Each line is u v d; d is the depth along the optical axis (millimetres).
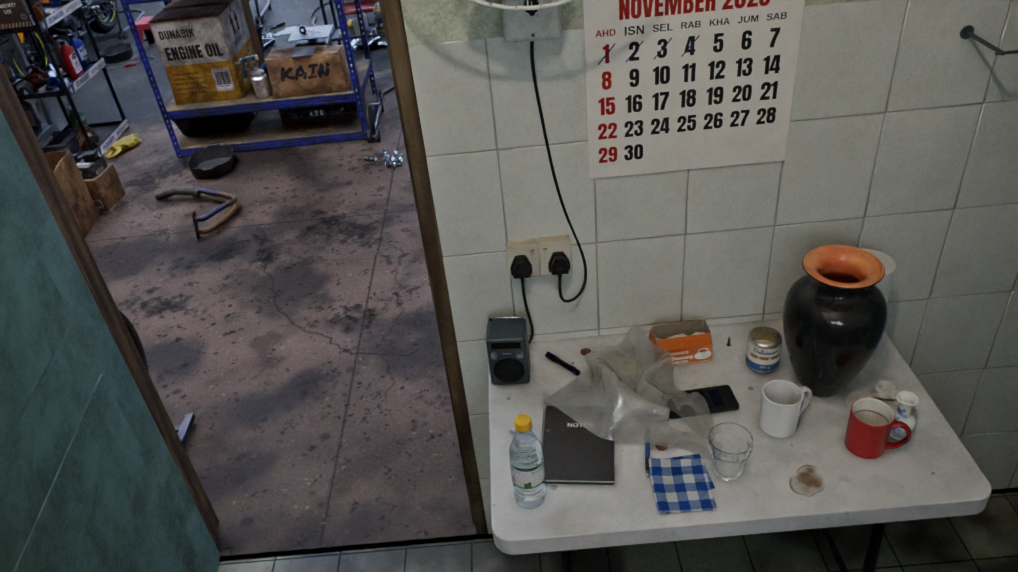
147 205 4357
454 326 1883
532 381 1801
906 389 1676
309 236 3914
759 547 2230
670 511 1466
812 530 2260
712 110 1580
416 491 2509
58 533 1495
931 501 1437
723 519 1445
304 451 2698
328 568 2299
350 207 4127
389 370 3012
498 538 1461
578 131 1602
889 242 1791
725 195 1702
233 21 4699
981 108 1608
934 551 2170
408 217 3984
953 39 1520
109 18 7318
